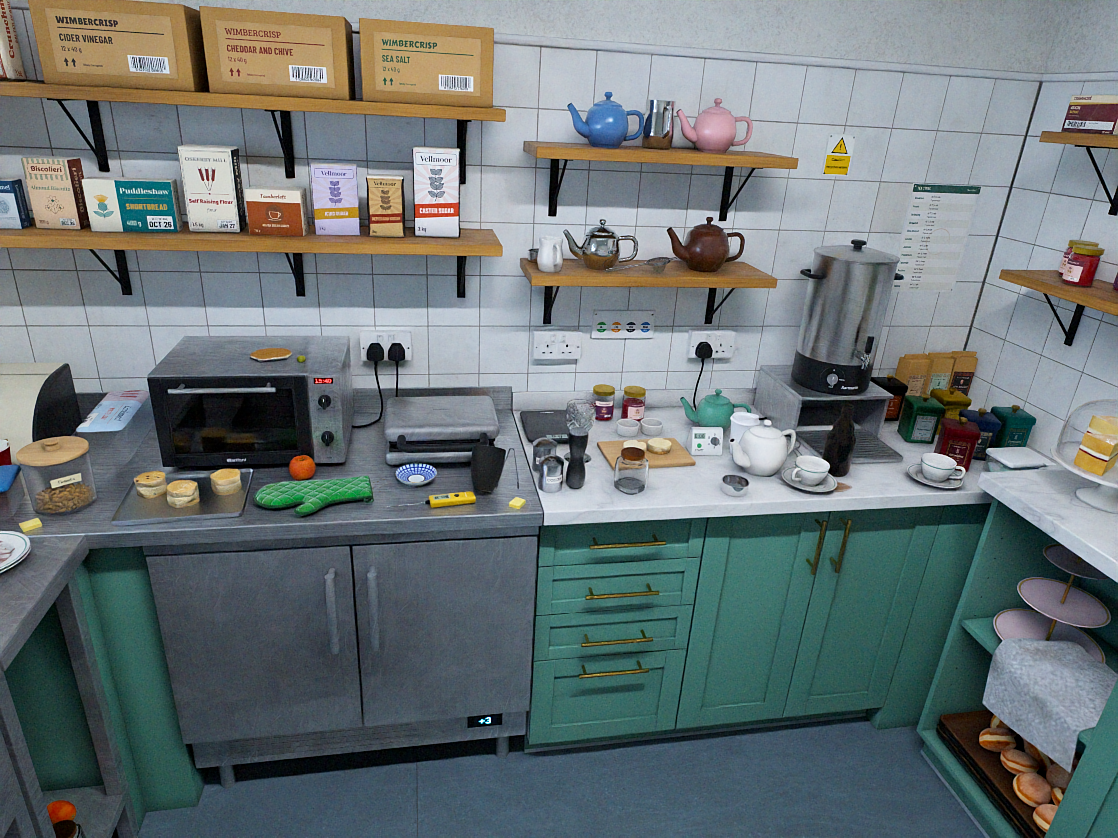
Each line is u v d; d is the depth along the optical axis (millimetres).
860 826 2060
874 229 2306
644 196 2135
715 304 2312
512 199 2072
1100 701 1780
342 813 2012
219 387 1758
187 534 1614
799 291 2346
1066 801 1713
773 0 1985
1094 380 2061
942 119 2202
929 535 2084
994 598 2065
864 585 2128
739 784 2167
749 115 2098
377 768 2152
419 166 1838
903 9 2054
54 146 1824
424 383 2245
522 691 2007
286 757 2017
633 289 2244
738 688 2206
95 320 2004
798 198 2221
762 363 2427
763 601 2083
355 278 2083
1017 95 2214
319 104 1660
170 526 1614
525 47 1923
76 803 1778
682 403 2225
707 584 2011
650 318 2279
